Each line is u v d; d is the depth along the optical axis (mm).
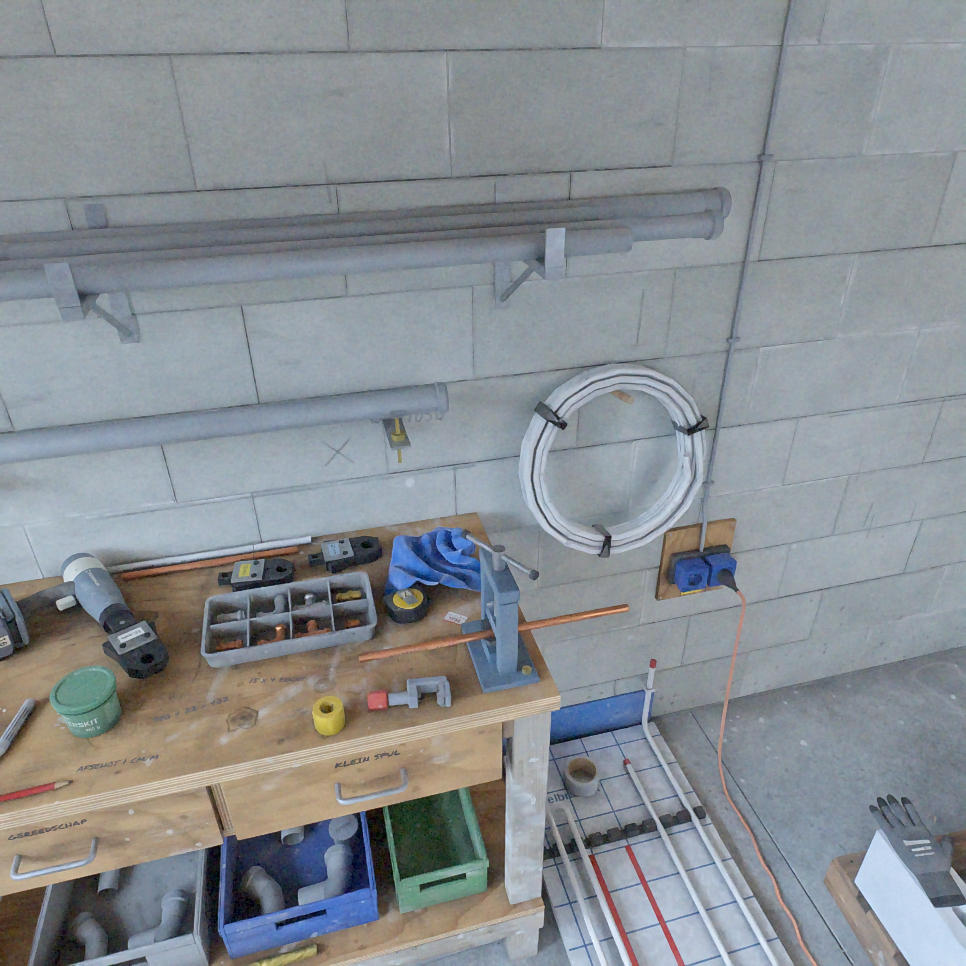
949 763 2149
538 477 1583
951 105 1516
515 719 1276
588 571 1909
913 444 1981
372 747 1186
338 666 1301
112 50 1118
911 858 1556
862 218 1595
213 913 1564
